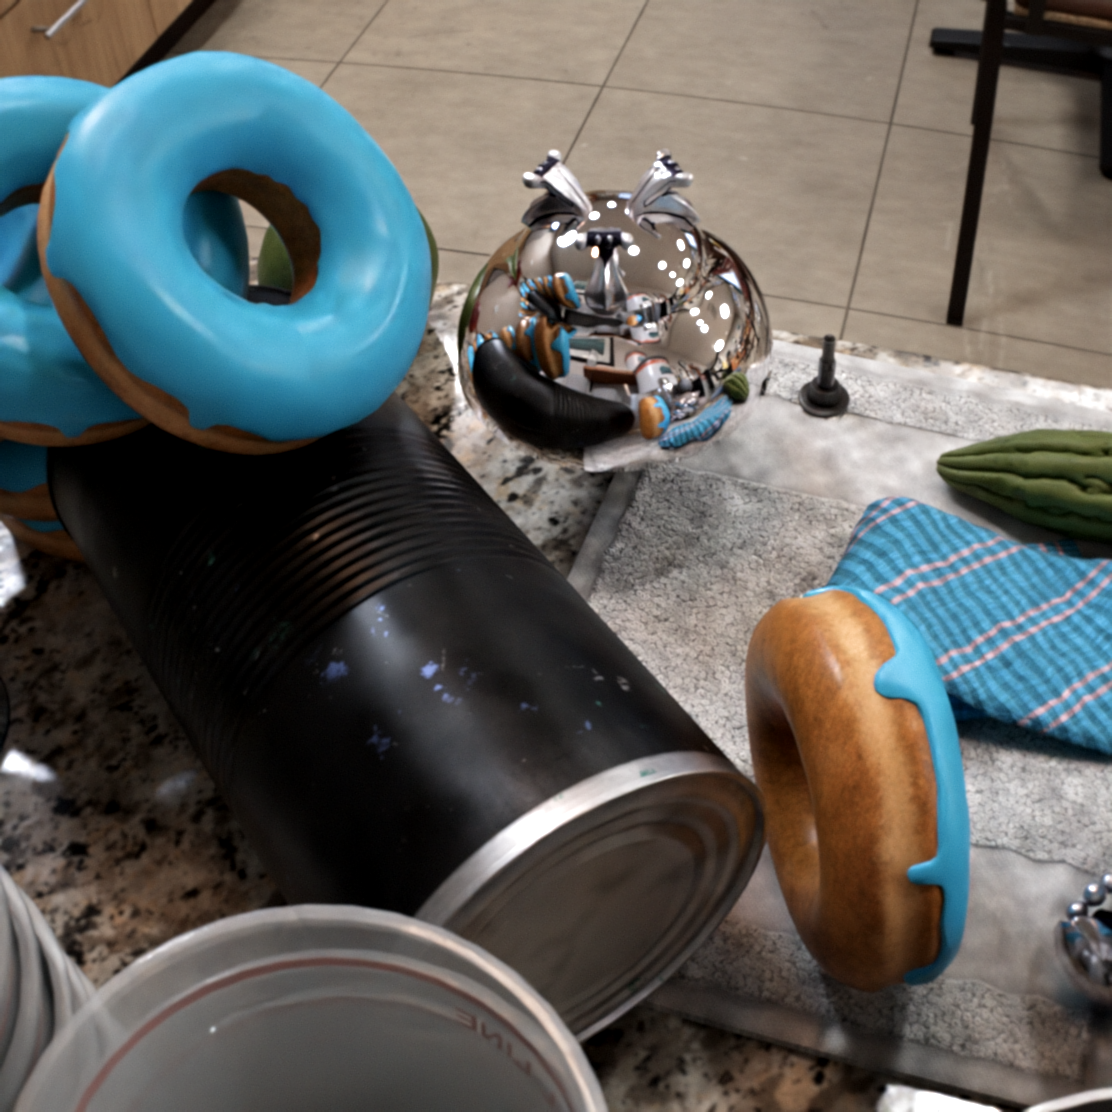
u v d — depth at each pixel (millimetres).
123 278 300
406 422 378
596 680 309
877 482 467
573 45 2368
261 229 2096
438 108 2269
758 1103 346
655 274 400
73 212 299
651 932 336
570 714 298
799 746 313
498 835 279
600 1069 355
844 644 311
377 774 296
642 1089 350
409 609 316
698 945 353
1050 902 369
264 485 346
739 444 481
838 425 484
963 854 296
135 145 306
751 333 418
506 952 302
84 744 427
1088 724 394
